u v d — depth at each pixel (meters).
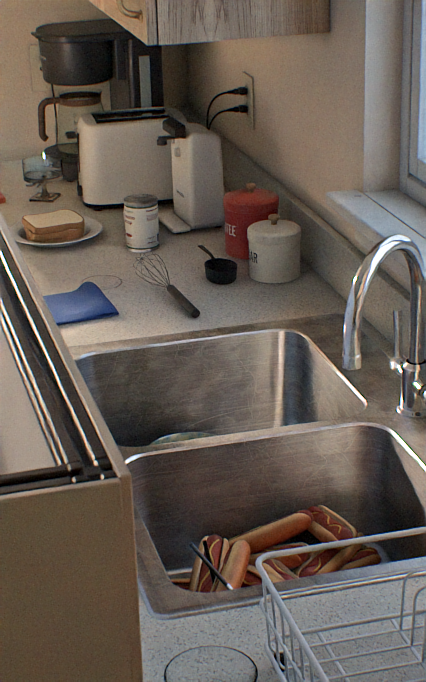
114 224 2.958
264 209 2.679
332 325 2.376
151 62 3.221
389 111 2.351
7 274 0.879
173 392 2.355
